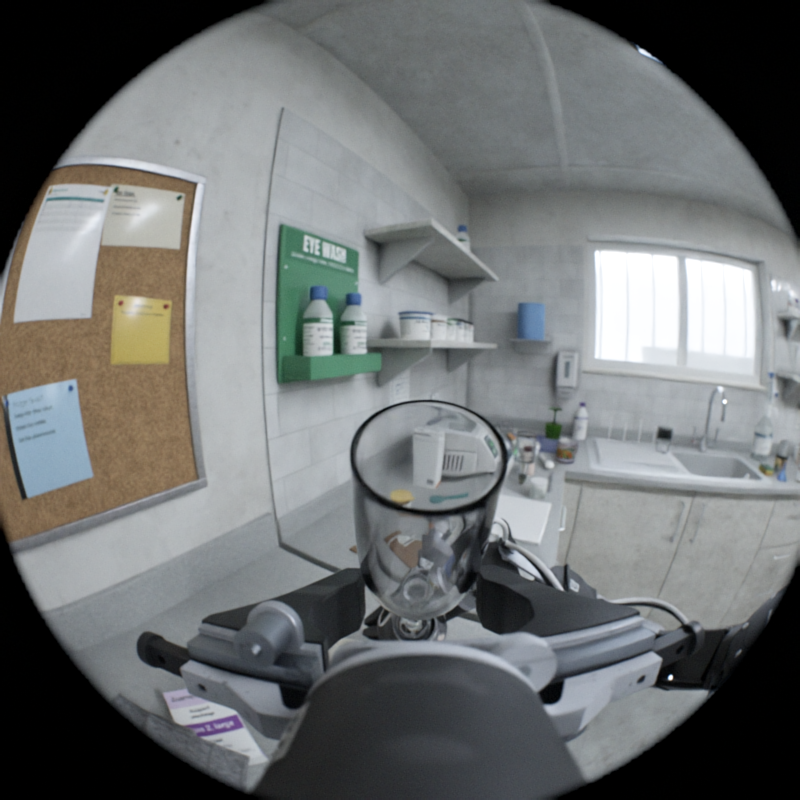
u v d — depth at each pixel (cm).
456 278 157.0
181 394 50.0
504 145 118.2
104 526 37.2
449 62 68.5
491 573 14.0
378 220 99.0
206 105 40.2
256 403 67.0
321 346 71.5
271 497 72.3
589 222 152.3
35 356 25.6
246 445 65.3
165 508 48.3
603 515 118.6
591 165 120.0
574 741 69.4
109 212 31.8
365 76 76.3
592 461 129.9
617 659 6.3
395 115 99.8
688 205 121.6
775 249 92.8
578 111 82.8
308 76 59.7
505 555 31.9
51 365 28.5
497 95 83.7
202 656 6.7
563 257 162.5
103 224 31.6
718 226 114.6
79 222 27.4
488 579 13.2
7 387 20.8
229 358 59.7
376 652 5.5
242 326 61.6
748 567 83.7
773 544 75.8
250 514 66.7
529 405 184.4
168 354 46.8
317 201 73.8
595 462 128.8
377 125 91.2
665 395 147.5
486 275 145.9
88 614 29.0
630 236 143.3
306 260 72.5
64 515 29.9
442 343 96.4
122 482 40.2
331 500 90.8
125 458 40.8
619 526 115.7
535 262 170.1
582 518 122.9
